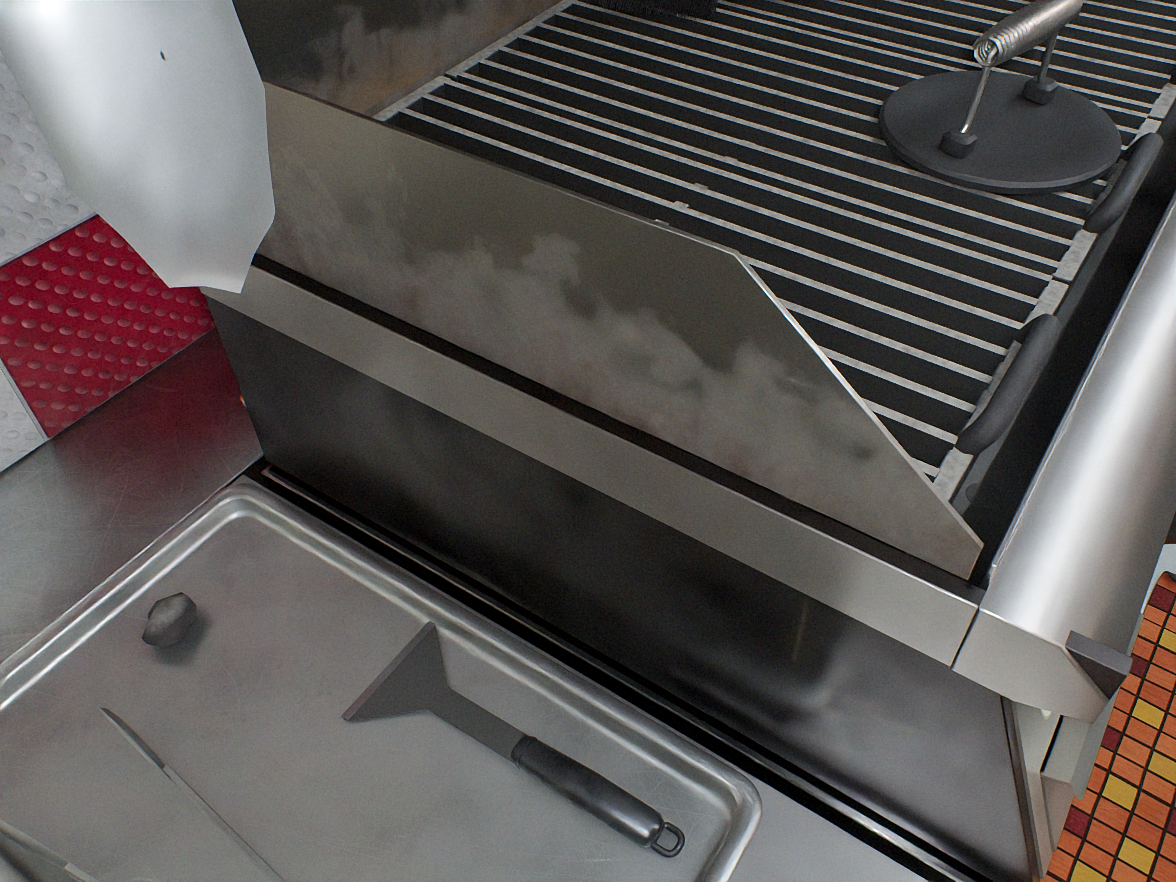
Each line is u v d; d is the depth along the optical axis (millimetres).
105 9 105
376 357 681
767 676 652
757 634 628
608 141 797
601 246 511
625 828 655
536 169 777
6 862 651
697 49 925
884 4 972
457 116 834
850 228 718
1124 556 532
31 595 818
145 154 114
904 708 587
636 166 765
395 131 547
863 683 595
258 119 126
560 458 629
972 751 576
